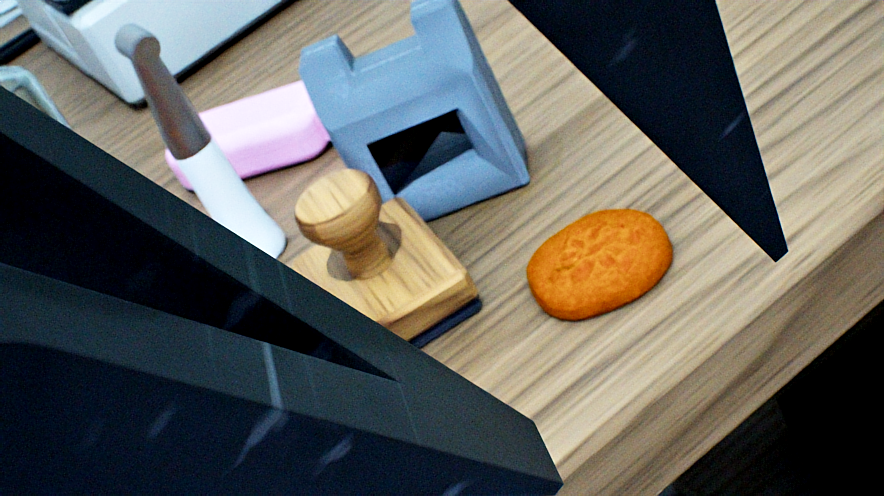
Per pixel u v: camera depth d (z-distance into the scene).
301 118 0.472
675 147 0.101
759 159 0.105
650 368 0.318
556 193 0.394
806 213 0.336
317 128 0.476
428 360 0.127
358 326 0.124
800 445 0.823
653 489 0.323
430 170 0.405
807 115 0.368
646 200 0.371
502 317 0.359
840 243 0.326
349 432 0.107
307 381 0.109
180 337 0.103
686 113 0.099
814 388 0.797
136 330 0.099
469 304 0.364
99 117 0.612
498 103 0.395
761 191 0.107
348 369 0.115
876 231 0.330
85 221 0.117
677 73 0.096
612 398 0.315
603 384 0.321
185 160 0.413
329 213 0.355
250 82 0.564
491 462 0.116
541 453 0.124
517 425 0.127
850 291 0.334
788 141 0.363
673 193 0.368
